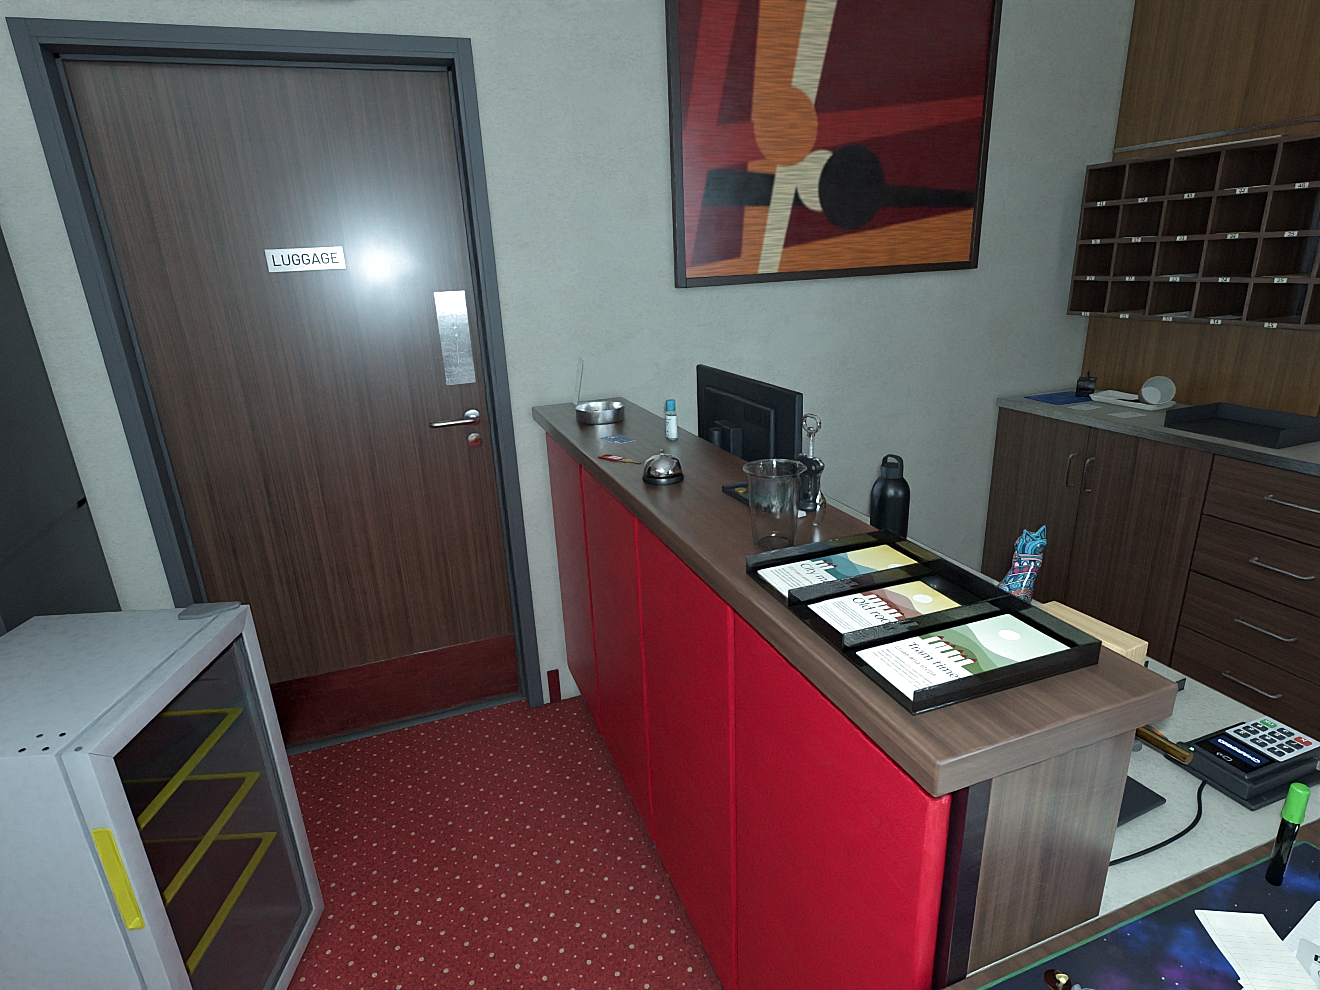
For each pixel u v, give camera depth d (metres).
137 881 1.147
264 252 1.971
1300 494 1.968
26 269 1.737
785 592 0.937
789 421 1.588
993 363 2.840
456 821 2.056
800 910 1.014
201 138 1.852
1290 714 2.074
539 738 2.395
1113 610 2.561
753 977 1.237
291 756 2.368
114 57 1.736
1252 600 2.123
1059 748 0.679
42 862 1.120
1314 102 2.149
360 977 1.616
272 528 2.182
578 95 2.046
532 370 2.225
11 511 1.547
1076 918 0.816
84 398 1.851
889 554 1.030
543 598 2.460
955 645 0.793
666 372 2.378
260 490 2.140
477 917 1.750
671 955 1.630
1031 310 2.830
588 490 1.839
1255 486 2.070
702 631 1.214
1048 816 0.740
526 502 2.341
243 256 1.957
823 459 2.693
